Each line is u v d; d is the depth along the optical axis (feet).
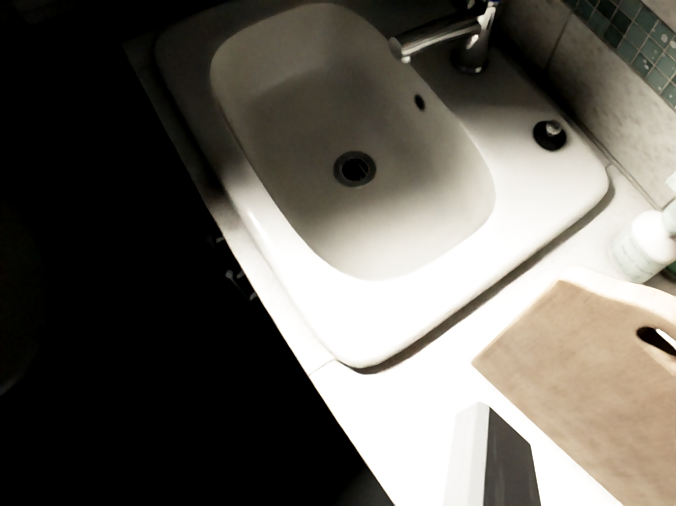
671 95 1.939
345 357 1.642
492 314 1.887
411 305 1.764
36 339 2.630
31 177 4.188
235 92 2.360
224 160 1.889
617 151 2.322
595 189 2.160
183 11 4.057
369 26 2.411
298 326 1.725
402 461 1.577
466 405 1.706
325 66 2.658
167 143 4.556
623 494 1.545
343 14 2.450
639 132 2.161
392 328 1.711
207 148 1.900
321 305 1.701
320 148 2.490
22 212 2.951
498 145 2.173
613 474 1.489
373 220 2.358
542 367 1.340
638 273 1.981
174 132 1.989
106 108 4.229
